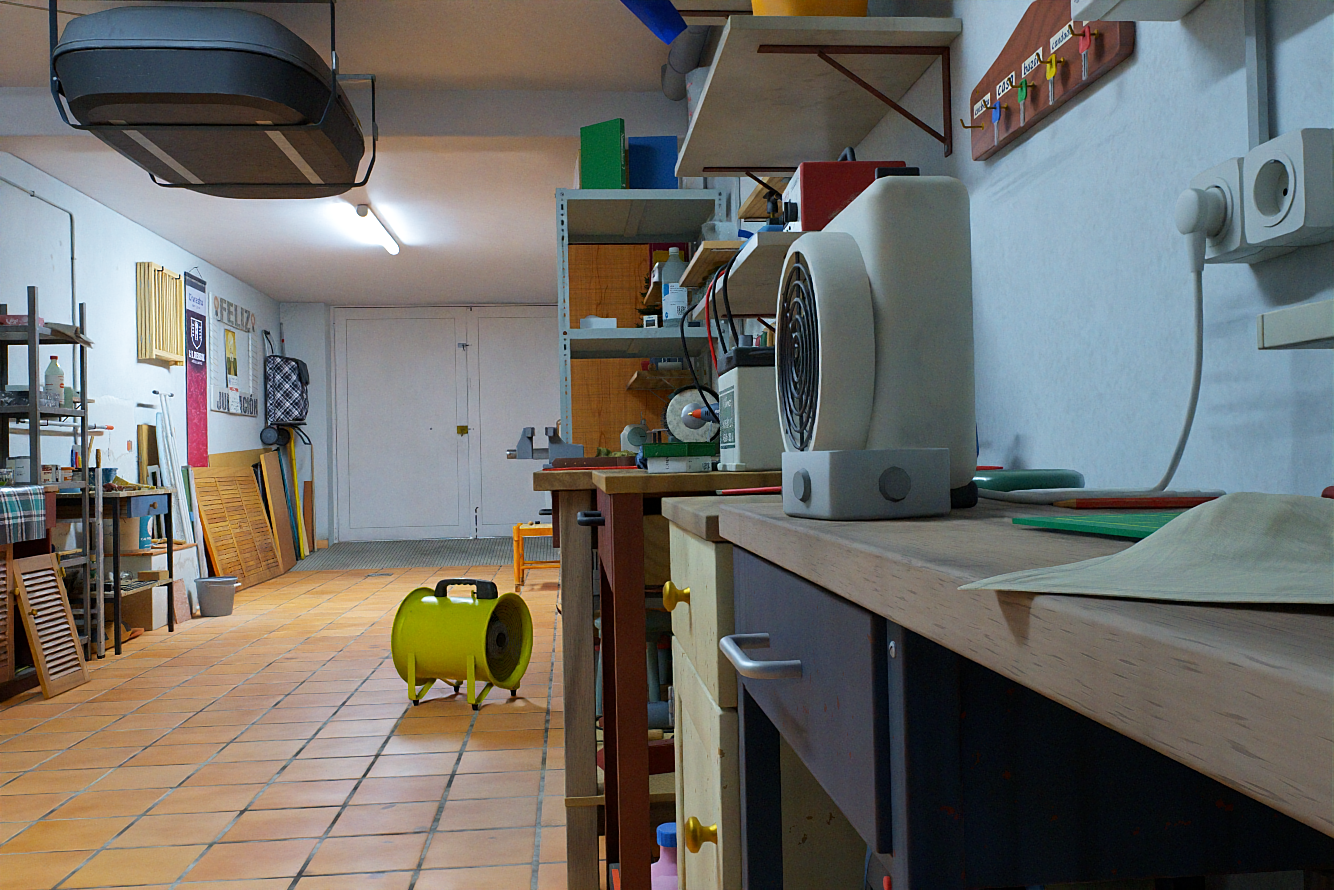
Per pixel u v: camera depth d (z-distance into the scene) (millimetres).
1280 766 204
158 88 3157
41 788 3263
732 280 1811
